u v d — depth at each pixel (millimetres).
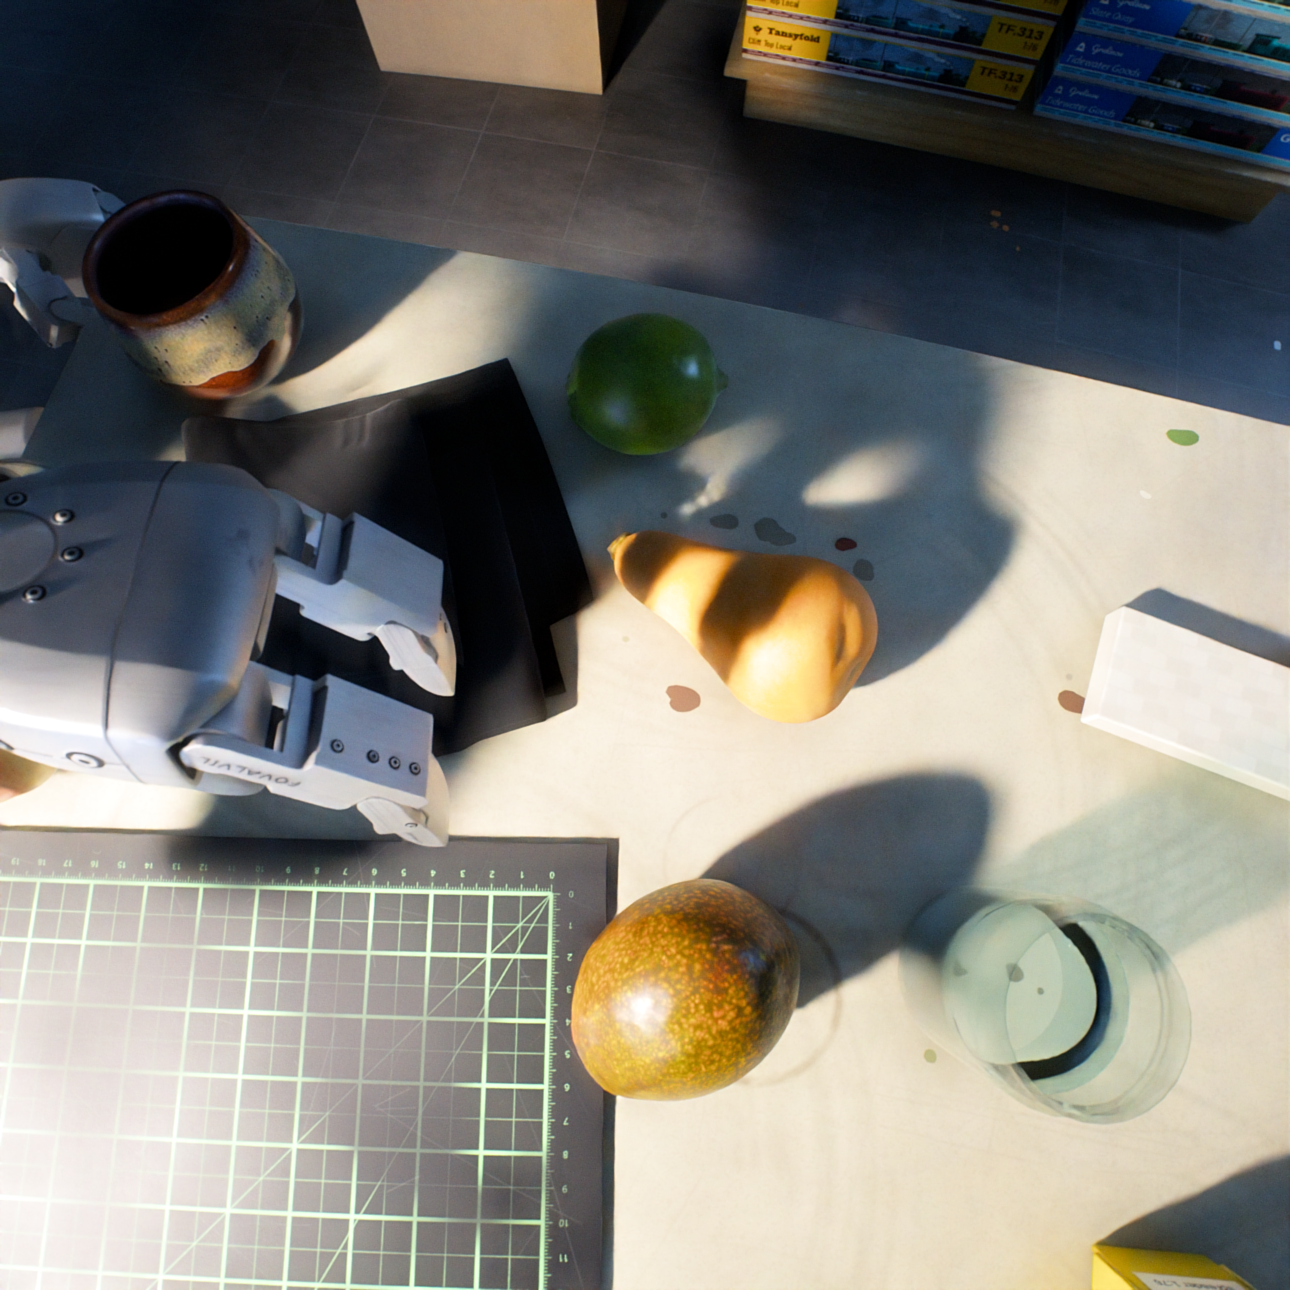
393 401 362
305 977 311
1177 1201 291
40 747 163
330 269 401
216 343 332
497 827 329
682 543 324
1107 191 1390
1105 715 323
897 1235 289
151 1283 282
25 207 440
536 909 317
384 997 309
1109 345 1305
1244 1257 285
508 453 366
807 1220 291
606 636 350
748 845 327
